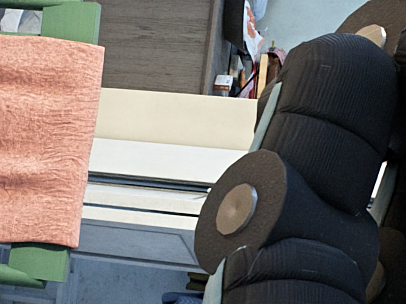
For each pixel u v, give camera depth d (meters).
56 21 0.981
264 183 0.110
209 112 1.937
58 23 0.980
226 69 2.649
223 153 1.889
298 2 4.762
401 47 0.120
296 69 0.119
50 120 0.961
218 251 0.111
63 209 0.943
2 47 0.975
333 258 0.103
